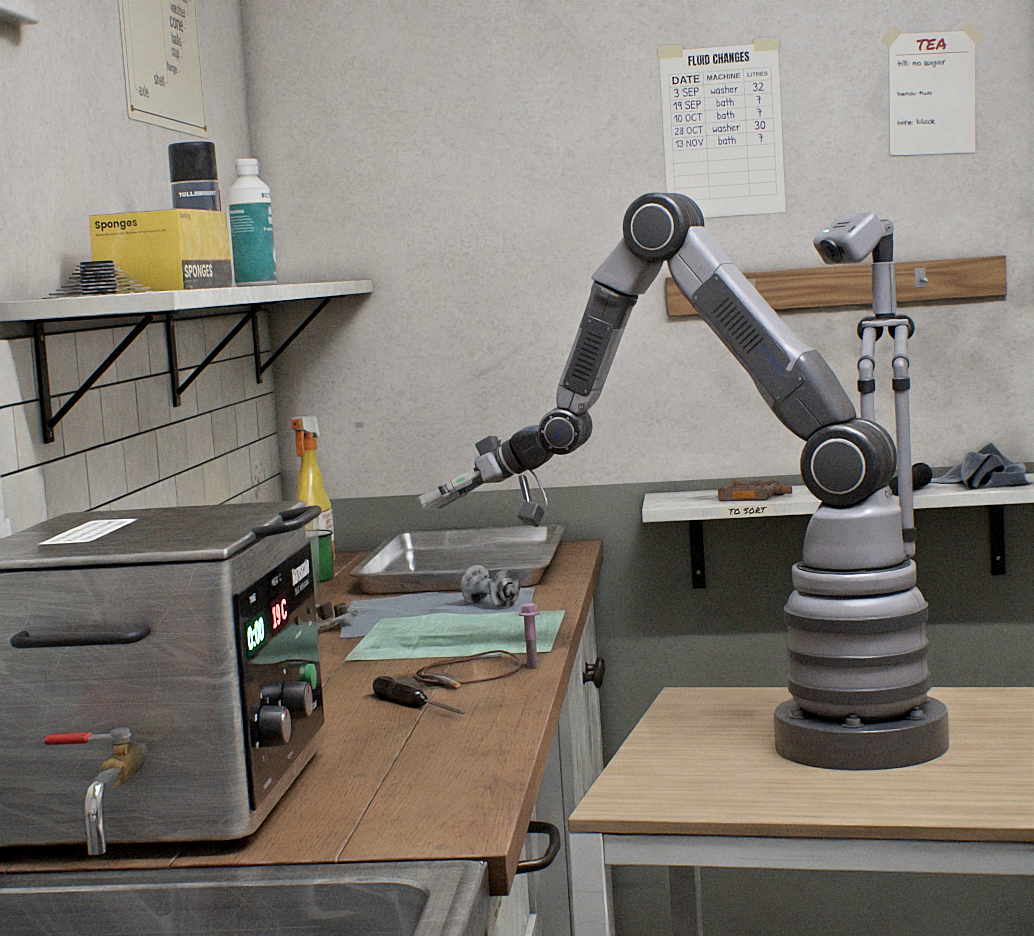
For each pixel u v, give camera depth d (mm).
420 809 1662
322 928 1487
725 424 3205
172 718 1554
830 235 2477
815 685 2042
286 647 1716
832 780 1974
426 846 1552
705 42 3131
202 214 2235
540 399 3234
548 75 3165
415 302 3236
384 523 3289
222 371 2919
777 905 3298
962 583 3195
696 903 2451
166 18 2728
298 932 1489
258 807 1590
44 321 2083
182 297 2005
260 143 3231
